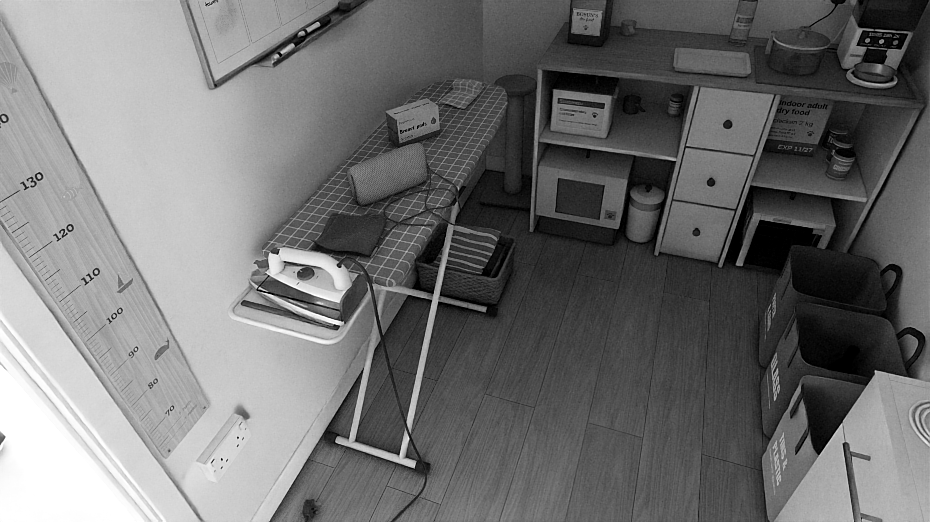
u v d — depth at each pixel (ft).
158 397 4.052
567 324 7.787
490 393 6.974
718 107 7.105
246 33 4.170
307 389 6.131
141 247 3.704
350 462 6.342
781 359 6.215
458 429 6.609
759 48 7.606
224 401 4.830
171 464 4.371
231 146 4.303
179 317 4.145
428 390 7.041
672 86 8.749
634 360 7.277
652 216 8.703
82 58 3.088
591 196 9.776
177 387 4.212
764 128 7.077
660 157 7.814
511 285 8.413
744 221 8.471
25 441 6.698
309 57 5.000
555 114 8.204
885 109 7.245
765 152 8.122
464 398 6.932
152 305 3.835
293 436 6.047
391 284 4.336
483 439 6.499
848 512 3.740
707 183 7.659
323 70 5.240
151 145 3.621
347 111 5.778
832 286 7.015
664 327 7.682
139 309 3.738
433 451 6.407
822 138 8.359
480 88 6.802
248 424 5.227
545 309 8.017
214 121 4.089
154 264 3.832
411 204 5.064
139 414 3.917
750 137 7.198
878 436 3.553
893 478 3.277
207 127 4.038
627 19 8.186
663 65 7.313
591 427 6.566
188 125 3.872
